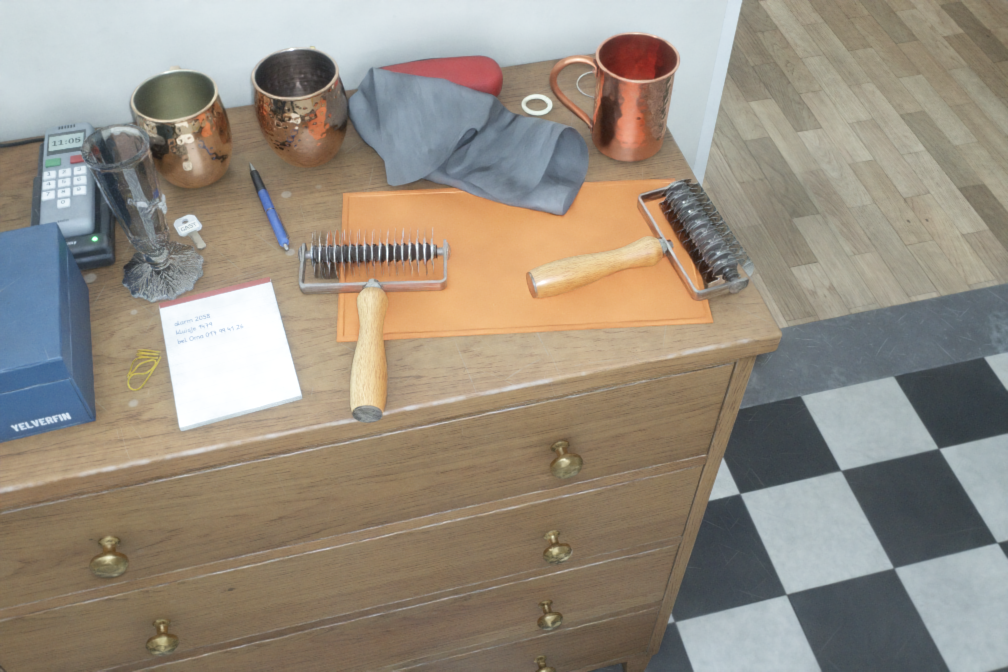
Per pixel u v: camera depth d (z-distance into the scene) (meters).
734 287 0.917
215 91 0.983
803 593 1.690
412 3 1.084
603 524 1.151
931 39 2.713
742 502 1.801
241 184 1.042
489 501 1.044
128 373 0.882
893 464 1.853
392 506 1.003
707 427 1.038
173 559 0.977
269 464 0.894
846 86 2.580
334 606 1.142
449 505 1.030
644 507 1.144
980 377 1.982
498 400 0.884
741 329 0.919
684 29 1.202
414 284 0.917
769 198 2.310
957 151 2.418
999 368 1.997
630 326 0.919
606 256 0.934
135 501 0.886
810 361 2.006
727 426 1.047
